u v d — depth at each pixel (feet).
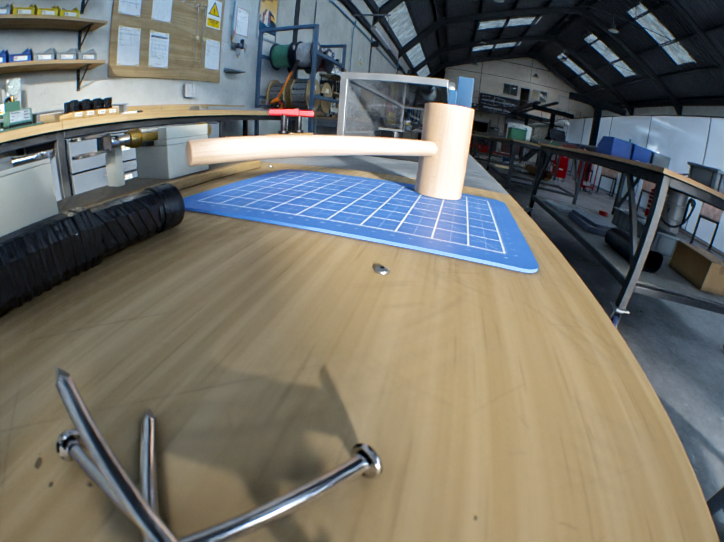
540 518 0.179
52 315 0.335
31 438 0.174
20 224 0.521
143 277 0.462
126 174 4.351
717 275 3.981
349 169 1.612
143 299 0.406
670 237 5.864
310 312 0.423
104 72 4.922
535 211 13.143
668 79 24.188
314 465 0.226
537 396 0.302
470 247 0.670
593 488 0.194
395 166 1.879
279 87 10.732
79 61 3.828
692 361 3.812
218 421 0.251
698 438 2.372
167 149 0.965
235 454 0.224
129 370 0.284
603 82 38.140
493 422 0.272
